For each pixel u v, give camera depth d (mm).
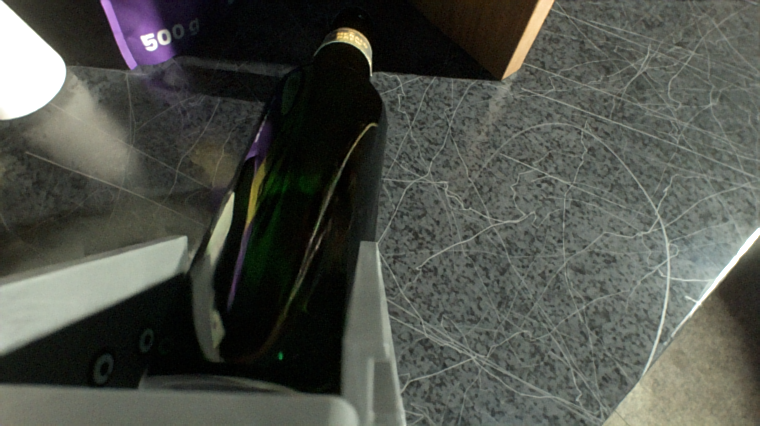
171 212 208
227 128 231
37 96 221
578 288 200
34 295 60
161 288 98
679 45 276
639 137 241
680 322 195
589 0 292
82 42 254
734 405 974
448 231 210
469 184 222
